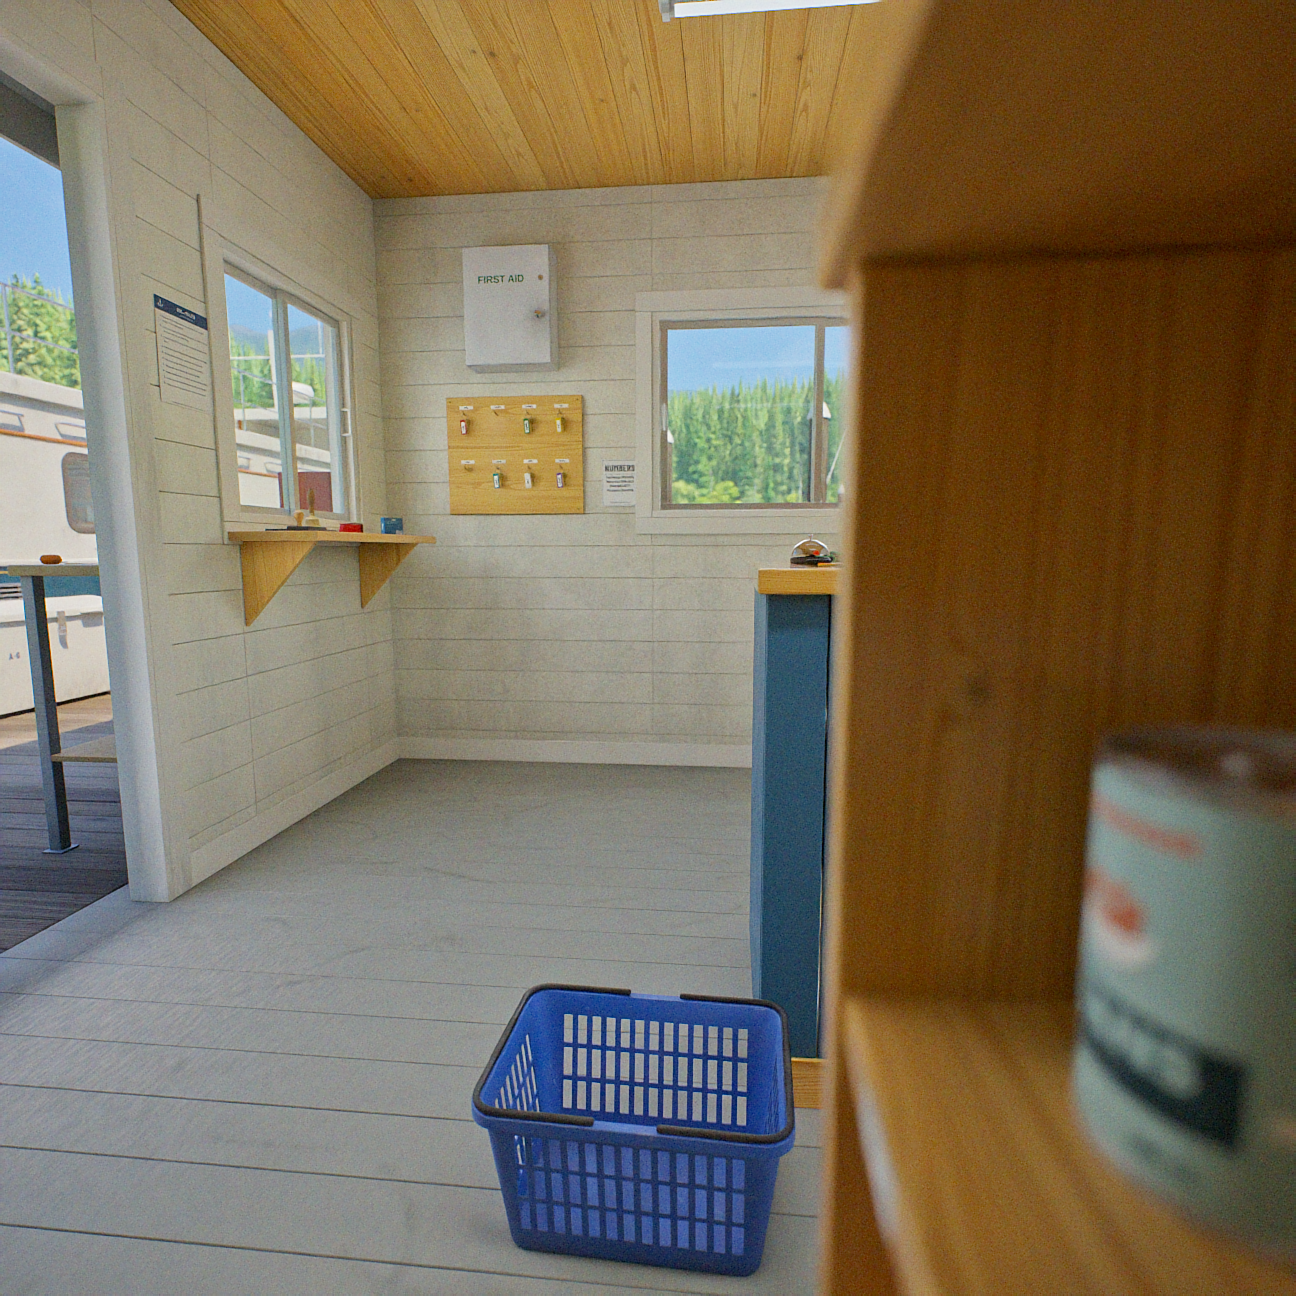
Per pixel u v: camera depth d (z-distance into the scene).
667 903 2.059
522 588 3.356
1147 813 0.180
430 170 2.969
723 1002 1.218
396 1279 0.997
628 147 2.803
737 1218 1.083
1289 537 0.238
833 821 0.280
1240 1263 0.168
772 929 1.272
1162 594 0.244
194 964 1.759
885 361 0.243
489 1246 1.044
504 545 3.340
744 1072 1.392
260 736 2.485
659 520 3.244
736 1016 1.212
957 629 0.252
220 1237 1.059
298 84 2.421
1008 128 0.165
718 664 3.309
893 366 0.243
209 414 2.221
